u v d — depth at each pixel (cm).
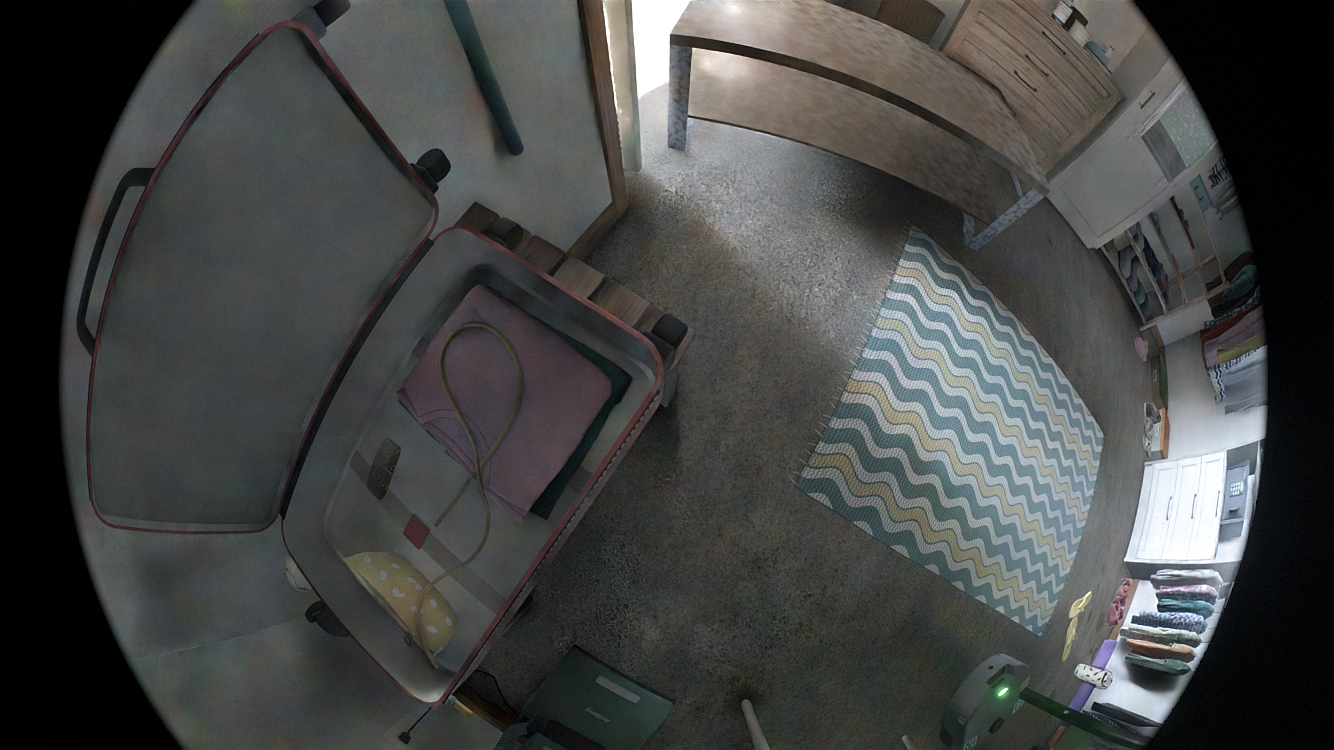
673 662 78.4
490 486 38.8
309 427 32.6
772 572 83.3
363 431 42.1
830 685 75.6
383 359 40.3
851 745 69.5
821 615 80.5
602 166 80.1
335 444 37.5
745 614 81.1
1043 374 93.3
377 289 35.8
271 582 39.2
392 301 36.9
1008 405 91.0
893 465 88.0
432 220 36.9
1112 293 104.3
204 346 15.4
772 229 101.9
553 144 60.9
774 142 109.7
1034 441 88.3
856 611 80.4
